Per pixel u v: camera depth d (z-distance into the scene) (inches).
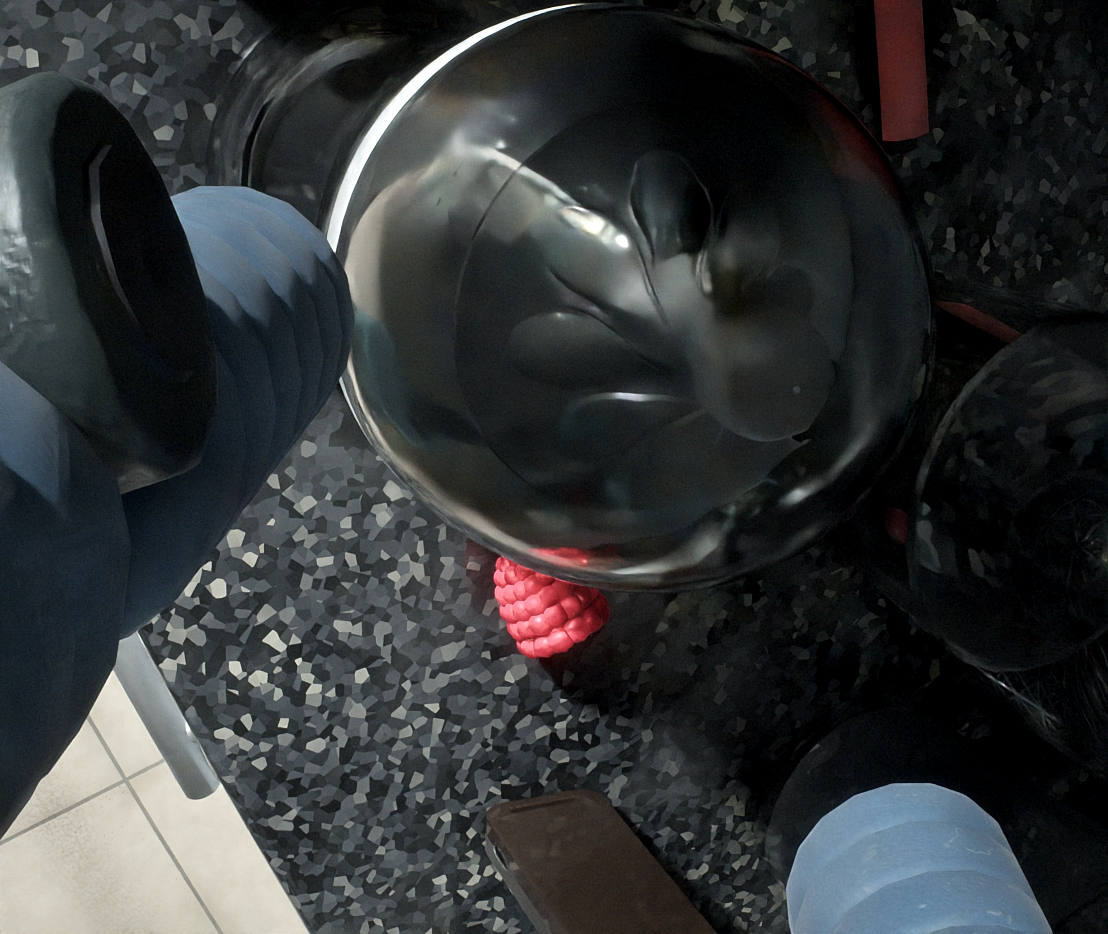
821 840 3.85
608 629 13.95
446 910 14.28
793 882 3.90
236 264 2.80
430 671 13.36
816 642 14.96
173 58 10.86
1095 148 14.41
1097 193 14.60
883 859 3.59
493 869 14.33
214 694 12.63
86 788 48.32
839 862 3.70
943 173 13.80
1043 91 13.96
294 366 2.88
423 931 14.26
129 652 16.29
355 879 13.76
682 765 14.81
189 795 17.21
